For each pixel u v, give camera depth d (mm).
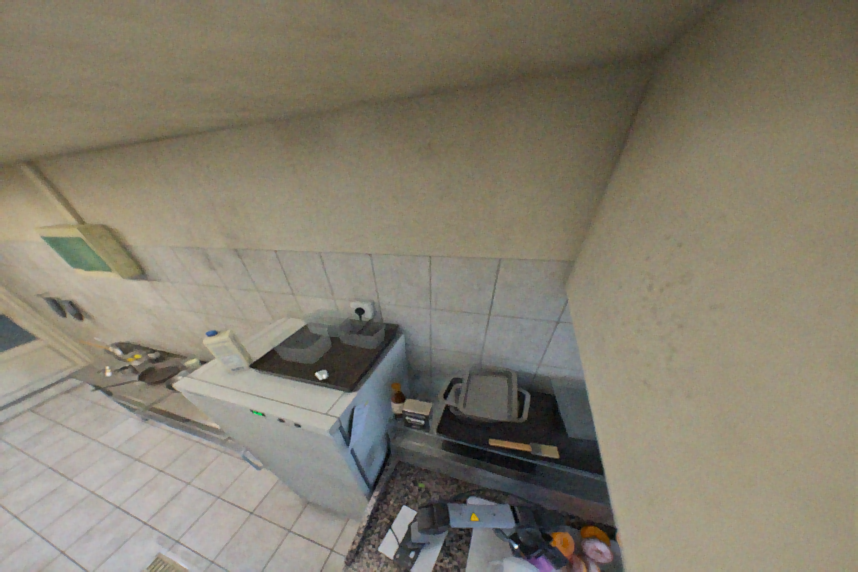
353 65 395
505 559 960
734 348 181
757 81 217
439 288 919
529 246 729
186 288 1467
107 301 1956
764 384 156
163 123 663
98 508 1887
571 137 555
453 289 903
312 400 804
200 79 406
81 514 1859
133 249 1378
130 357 2178
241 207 963
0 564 1633
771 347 157
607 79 487
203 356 2070
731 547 153
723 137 242
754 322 171
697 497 182
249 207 951
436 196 720
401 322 1094
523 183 636
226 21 266
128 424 2549
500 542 1004
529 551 785
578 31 340
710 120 267
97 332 2549
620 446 291
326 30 295
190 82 415
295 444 900
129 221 1231
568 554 915
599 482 1050
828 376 128
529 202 659
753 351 167
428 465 1124
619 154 544
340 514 1756
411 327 1094
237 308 1435
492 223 720
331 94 527
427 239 812
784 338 151
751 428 158
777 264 165
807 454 129
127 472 2114
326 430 707
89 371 2084
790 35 195
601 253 511
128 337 2349
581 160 574
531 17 299
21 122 565
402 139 657
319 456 904
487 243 761
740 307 184
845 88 150
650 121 422
